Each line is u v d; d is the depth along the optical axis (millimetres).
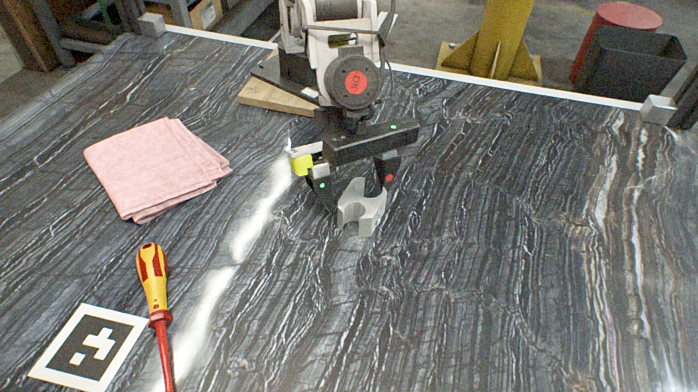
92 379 437
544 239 585
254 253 551
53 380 435
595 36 2059
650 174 685
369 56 489
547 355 472
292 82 782
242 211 599
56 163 651
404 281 530
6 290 502
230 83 820
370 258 552
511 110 794
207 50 903
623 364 469
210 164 633
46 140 686
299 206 609
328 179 541
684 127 770
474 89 839
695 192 660
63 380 435
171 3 1879
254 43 938
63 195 607
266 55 899
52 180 626
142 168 616
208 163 632
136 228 571
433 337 481
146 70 839
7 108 2069
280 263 541
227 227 578
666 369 468
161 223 579
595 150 722
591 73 2027
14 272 519
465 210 616
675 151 728
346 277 531
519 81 2379
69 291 504
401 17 2942
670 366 470
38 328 472
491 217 609
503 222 603
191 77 829
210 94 792
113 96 775
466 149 711
